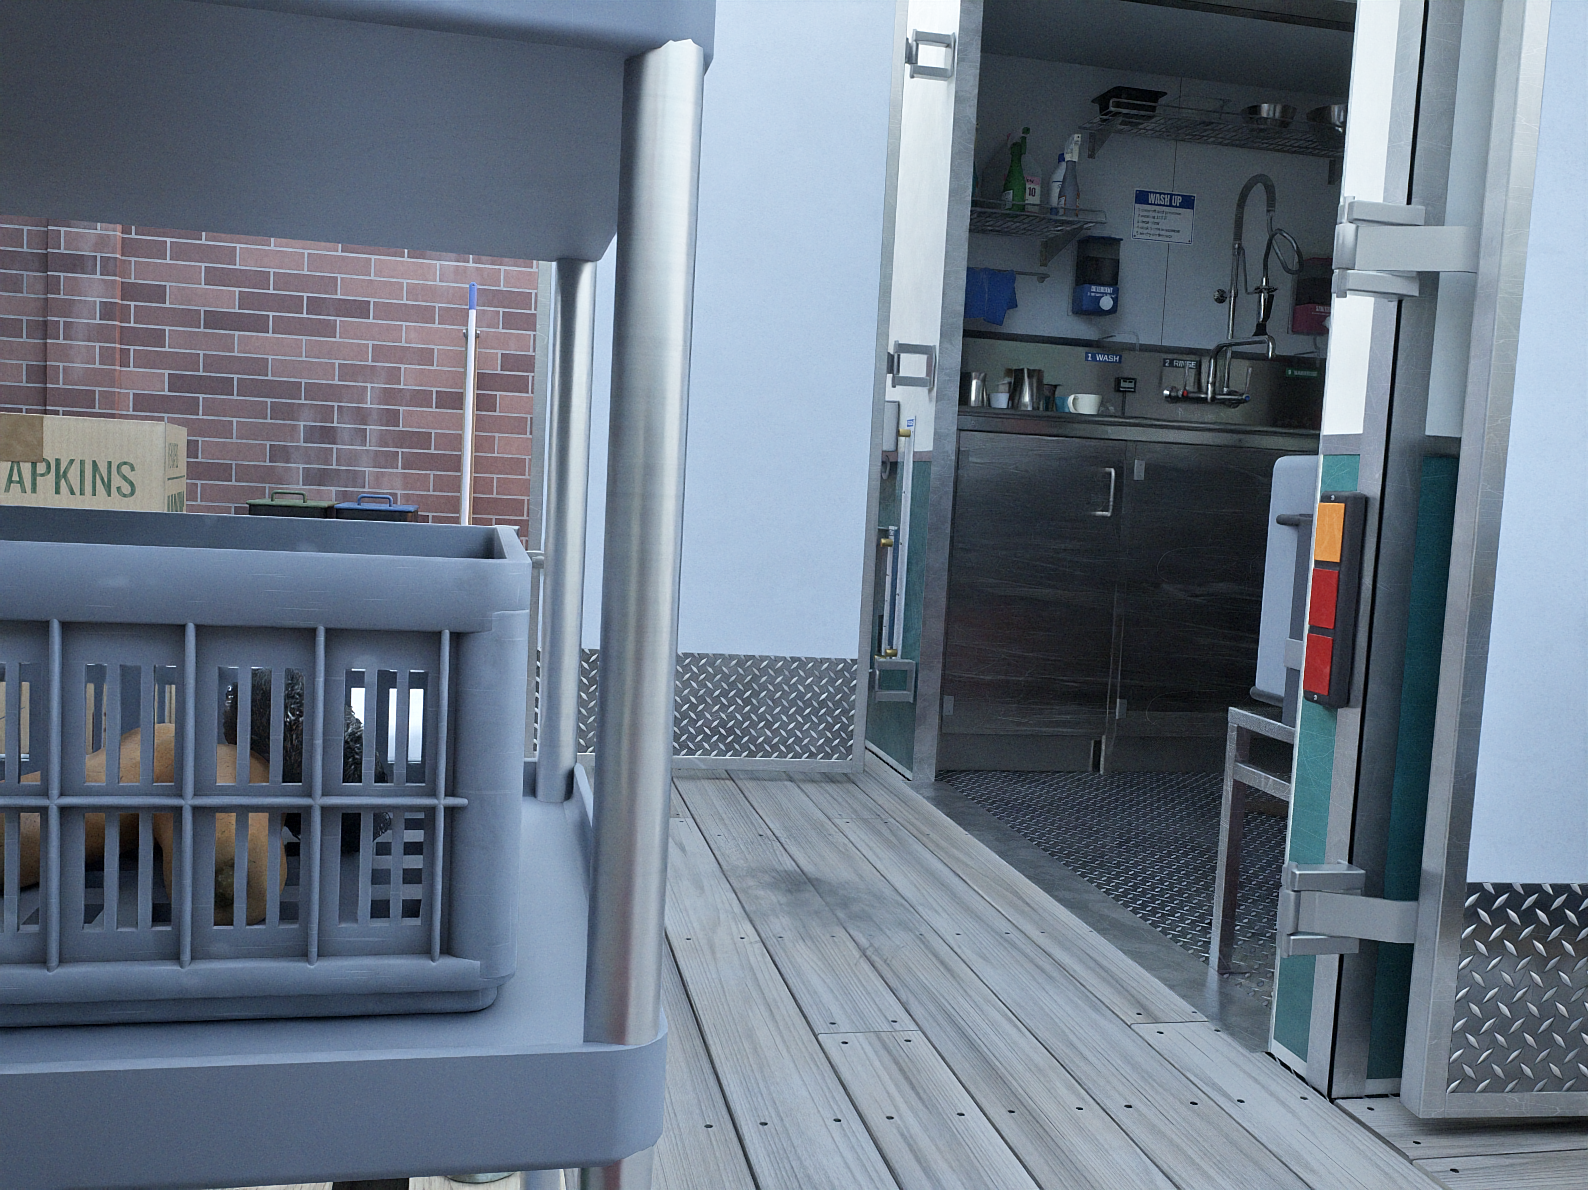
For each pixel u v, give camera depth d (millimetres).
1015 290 3985
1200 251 4093
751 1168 1430
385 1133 423
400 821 498
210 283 4763
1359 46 1677
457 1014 511
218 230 784
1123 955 2139
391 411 4927
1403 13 1590
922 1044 1756
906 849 2702
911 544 3404
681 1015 1808
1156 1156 1488
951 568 3390
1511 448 1497
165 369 4759
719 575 3188
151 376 4752
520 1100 431
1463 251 1512
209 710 480
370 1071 420
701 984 1923
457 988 502
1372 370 1624
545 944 592
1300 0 3474
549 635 840
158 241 4717
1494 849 1538
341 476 4913
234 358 4802
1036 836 2858
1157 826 3004
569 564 835
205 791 483
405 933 503
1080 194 3999
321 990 491
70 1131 403
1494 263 1486
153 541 734
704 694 3207
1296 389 4156
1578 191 1480
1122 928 2267
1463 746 1520
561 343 824
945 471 3270
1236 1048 1797
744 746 3230
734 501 3176
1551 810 1543
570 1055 433
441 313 4932
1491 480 1496
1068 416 3398
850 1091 1611
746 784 3203
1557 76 1465
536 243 770
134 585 465
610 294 3100
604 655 433
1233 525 3534
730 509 3177
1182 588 3520
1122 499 3465
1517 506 1504
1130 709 3522
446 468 4985
